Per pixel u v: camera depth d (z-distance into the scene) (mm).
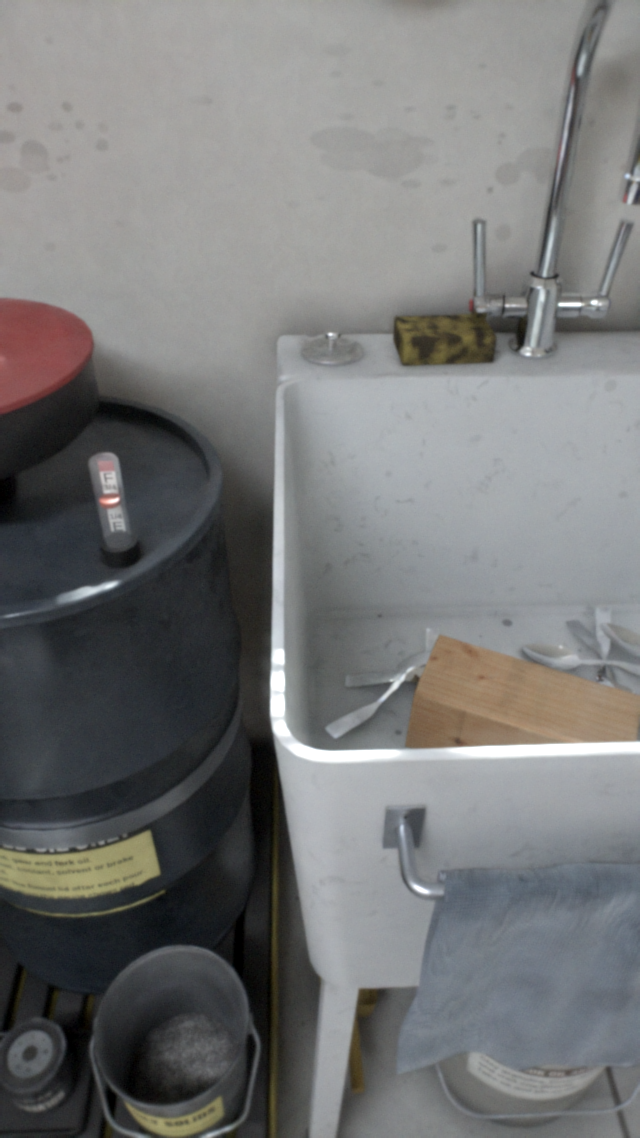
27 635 641
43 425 652
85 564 693
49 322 723
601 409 860
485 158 815
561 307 844
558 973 515
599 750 460
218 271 876
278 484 674
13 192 818
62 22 729
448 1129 1047
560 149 752
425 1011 543
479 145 807
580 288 903
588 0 662
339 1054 807
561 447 885
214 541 762
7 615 622
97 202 827
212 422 992
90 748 741
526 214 851
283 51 750
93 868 851
